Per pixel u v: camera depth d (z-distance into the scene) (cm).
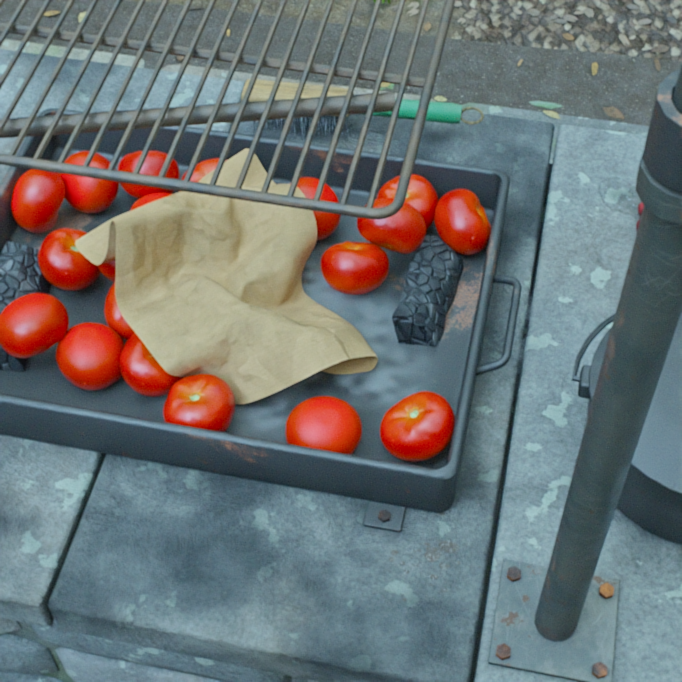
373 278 142.7
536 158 162.8
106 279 149.1
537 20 259.8
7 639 140.1
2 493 131.7
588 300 147.6
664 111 67.1
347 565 126.0
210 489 131.8
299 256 142.8
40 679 148.8
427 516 129.5
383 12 261.9
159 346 133.0
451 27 258.5
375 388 138.5
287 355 132.1
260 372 133.2
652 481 119.5
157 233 137.4
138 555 127.0
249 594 124.1
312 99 112.3
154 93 171.6
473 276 148.8
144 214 136.7
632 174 160.8
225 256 142.9
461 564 126.0
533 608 122.2
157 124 108.8
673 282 76.8
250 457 128.3
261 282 140.7
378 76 112.6
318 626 121.9
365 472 125.8
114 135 159.3
